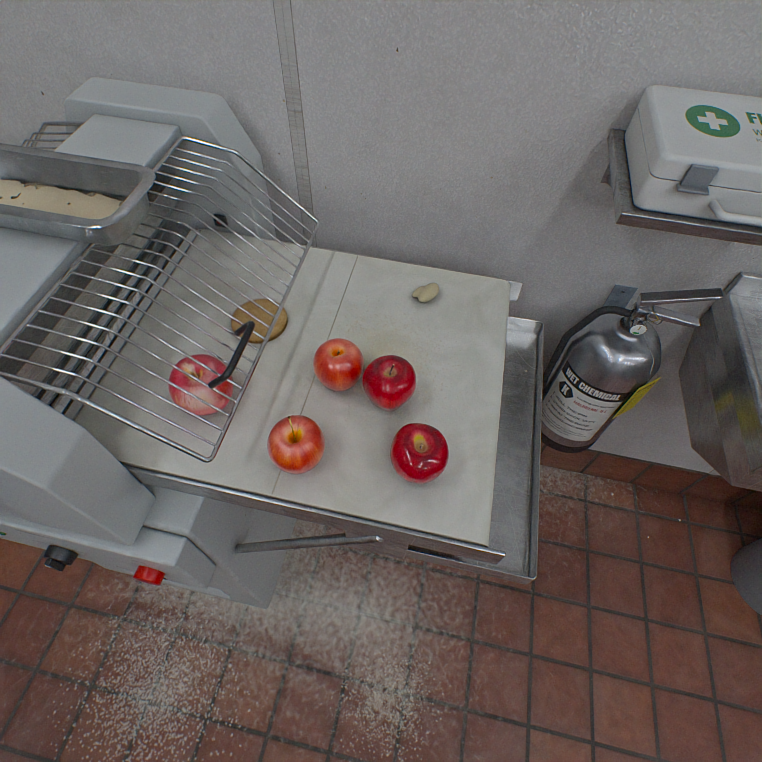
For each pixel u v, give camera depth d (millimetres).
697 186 568
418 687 1266
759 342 844
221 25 735
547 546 1481
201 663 1286
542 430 1156
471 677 1281
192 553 743
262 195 902
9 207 561
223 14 722
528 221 895
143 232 776
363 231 998
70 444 529
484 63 700
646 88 657
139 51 795
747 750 1206
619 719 1236
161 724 1209
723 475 832
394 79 744
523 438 833
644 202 605
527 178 827
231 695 1247
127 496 654
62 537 709
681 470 1474
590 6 620
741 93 661
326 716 1226
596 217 858
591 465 1568
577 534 1504
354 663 1294
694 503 1570
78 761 1165
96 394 710
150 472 646
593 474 1612
